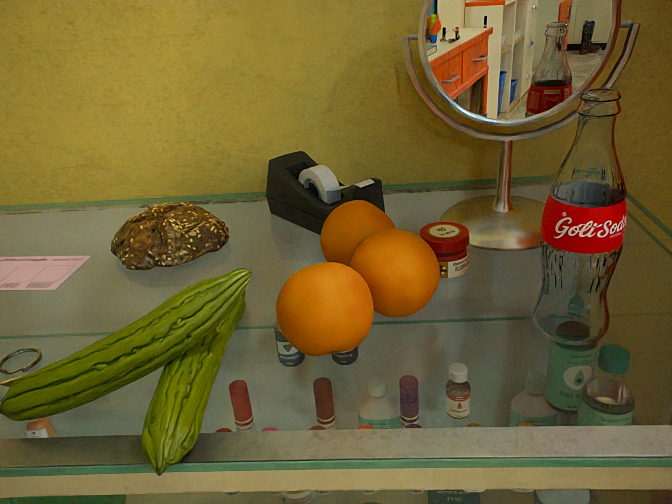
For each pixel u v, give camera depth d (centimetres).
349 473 34.2
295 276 39.9
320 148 71.5
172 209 60.8
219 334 40.8
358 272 43.4
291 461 33.5
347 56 66.3
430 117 69.0
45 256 61.5
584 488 33.6
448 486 34.2
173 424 33.2
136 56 67.6
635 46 64.3
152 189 75.3
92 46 67.4
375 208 49.6
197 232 58.6
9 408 37.3
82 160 74.0
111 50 67.4
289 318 38.8
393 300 42.3
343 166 72.4
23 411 37.4
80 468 34.6
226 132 71.2
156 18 65.5
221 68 67.7
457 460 32.7
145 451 32.7
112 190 75.7
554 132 69.1
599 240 36.5
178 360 37.1
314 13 64.4
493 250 54.7
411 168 72.1
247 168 73.2
